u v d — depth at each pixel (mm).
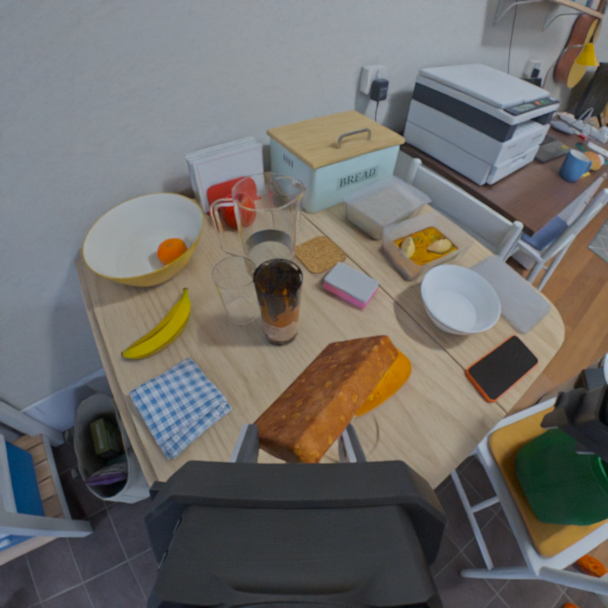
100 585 809
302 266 668
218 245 705
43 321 788
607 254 1774
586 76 1783
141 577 842
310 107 840
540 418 727
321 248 693
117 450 988
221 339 563
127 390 500
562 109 1898
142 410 457
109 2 432
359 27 733
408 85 975
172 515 107
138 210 692
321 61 754
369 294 589
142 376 517
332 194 756
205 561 82
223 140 768
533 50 1213
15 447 856
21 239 619
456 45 952
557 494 507
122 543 904
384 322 585
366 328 578
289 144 709
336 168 702
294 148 697
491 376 505
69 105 514
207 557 83
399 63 889
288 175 770
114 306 604
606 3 1079
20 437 965
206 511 103
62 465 1049
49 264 701
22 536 712
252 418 479
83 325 885
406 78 948
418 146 995
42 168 558
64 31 423
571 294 1570
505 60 1155
